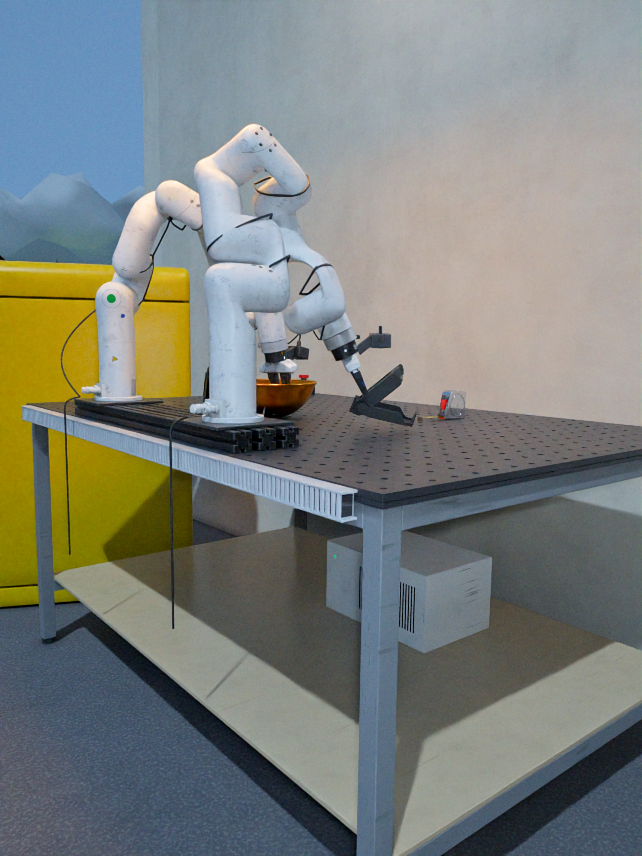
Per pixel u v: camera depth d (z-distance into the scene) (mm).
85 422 1748
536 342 2191
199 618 1961
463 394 1917
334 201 2866
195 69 3613
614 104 1947
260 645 1791
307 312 1482
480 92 2284
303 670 1657
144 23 3998
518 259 2219
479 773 1267
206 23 3503
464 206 2366
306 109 2960
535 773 1291
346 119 2777
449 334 2455
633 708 1526
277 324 1850
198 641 1810
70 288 2543
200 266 3716
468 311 2385
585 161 2024
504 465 1180
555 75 2077
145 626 1901
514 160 2205
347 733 1391
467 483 1054
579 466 1256
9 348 2511
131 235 1771
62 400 2577
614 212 1969
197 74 3602
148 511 2702
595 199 2009
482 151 2294
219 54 3434
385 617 986
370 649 1000
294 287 3110
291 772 1262
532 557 2259
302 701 1514
